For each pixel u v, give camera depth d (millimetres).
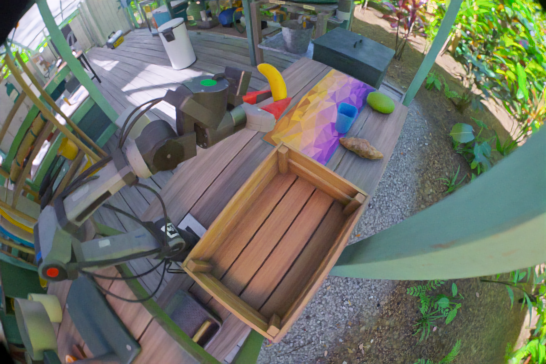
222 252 522
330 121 699
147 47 2292
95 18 1784
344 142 633
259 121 321
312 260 515
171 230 397
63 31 1501
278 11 1087
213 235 451
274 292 484
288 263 512
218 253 521
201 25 1702
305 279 496
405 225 313
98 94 1013
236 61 1838
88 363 116
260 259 516
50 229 128
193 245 491
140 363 211
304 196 582
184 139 242
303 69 827
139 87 1788
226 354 692
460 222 159
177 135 244
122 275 282
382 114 723
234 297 446
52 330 86
